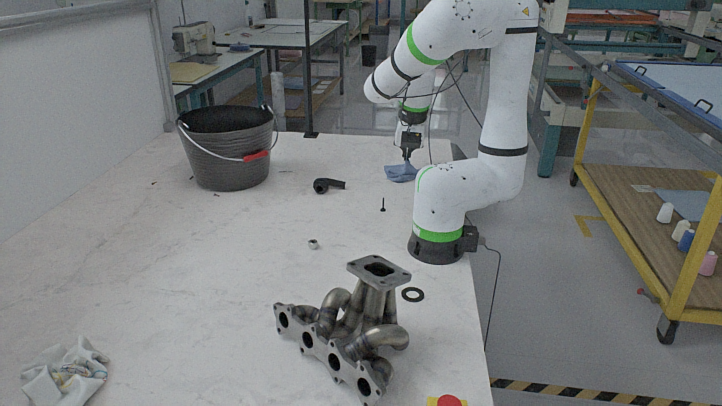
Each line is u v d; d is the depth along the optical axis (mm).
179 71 2957
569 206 3099
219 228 1422
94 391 870
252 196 1612
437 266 1258
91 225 1430
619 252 2619
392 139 2128
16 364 945
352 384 864
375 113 4894
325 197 1611
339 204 1567
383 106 5125
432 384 910
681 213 2623
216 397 879
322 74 6480
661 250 2301
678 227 2348
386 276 940
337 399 878
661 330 1982
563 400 1739
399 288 1173
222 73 3037
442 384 911
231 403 868
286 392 891
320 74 6479
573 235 2775
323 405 866
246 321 1062
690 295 1995
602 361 1909
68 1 2546
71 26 1560
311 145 2051
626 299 2258
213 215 1492
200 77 2840
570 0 4633
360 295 965
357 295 968
